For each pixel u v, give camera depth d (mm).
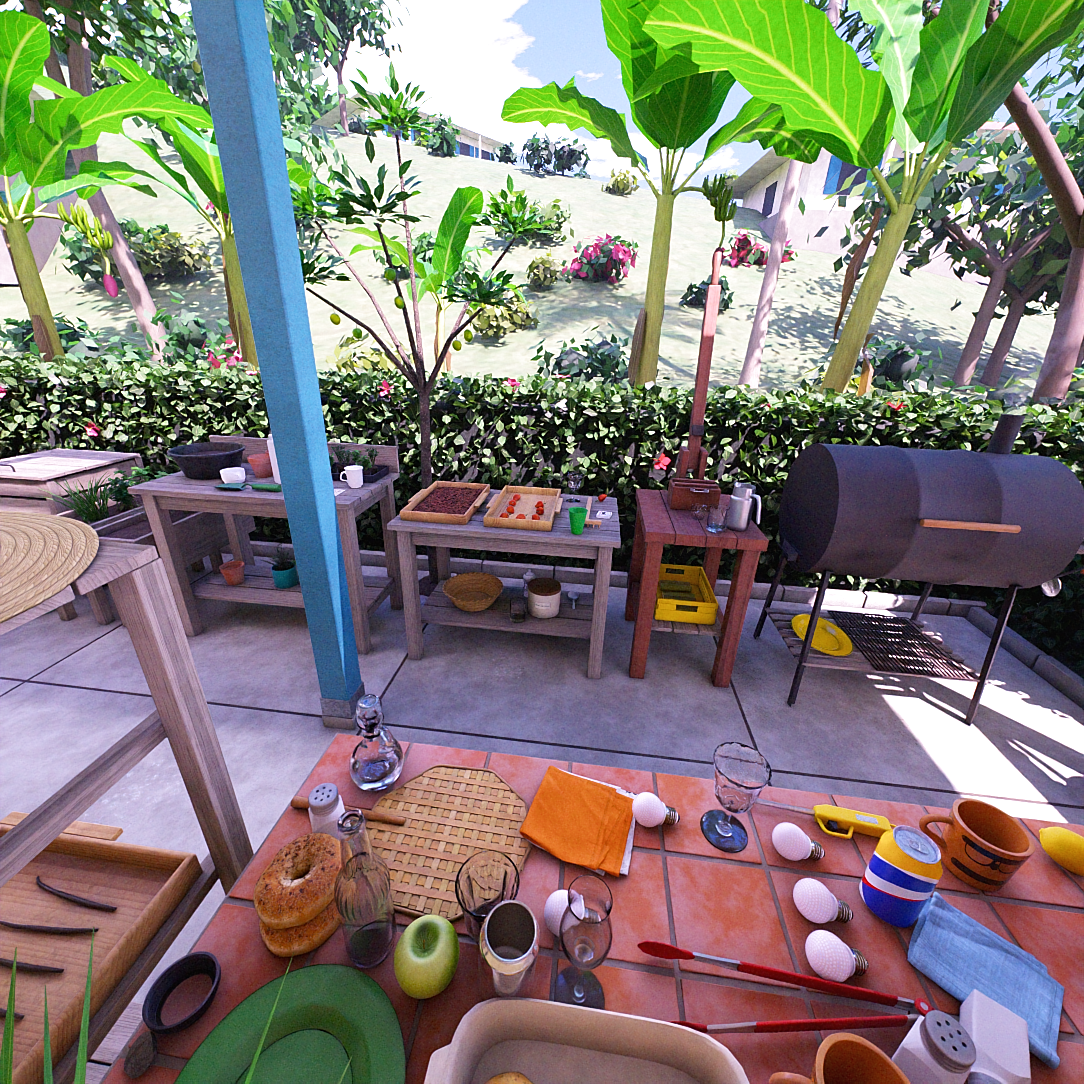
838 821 755
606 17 3827
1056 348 6174
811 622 2044
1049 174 5576
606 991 562
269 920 565
